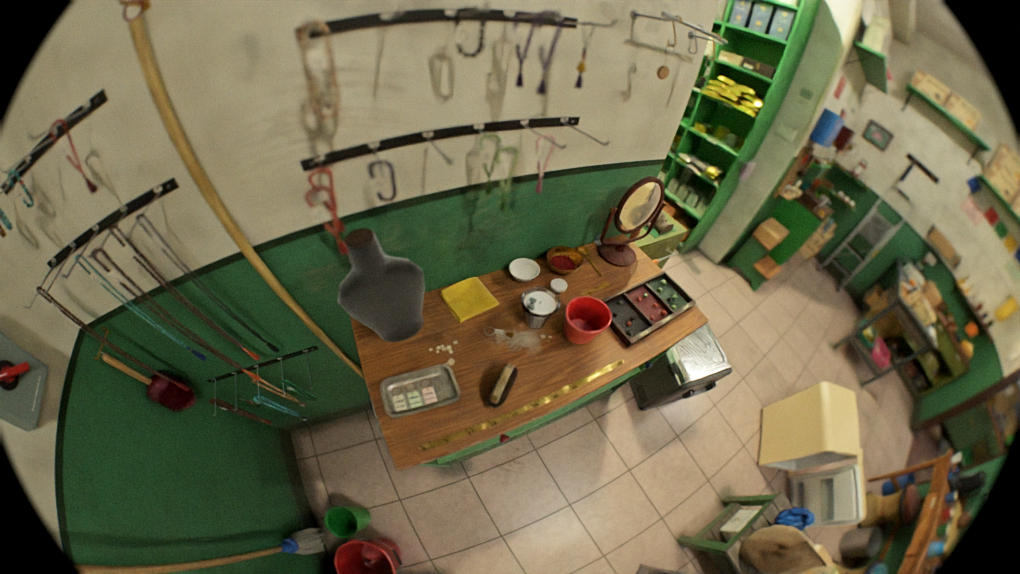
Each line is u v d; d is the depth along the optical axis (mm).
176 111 203
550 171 642
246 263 456
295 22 214
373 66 320
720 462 1145
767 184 1514
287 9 193
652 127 647
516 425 569
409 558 836
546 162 508
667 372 1143
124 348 364
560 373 653
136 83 130
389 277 561
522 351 687
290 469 969
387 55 315
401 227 588
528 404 600
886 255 1538
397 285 586
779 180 1418
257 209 396
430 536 923
